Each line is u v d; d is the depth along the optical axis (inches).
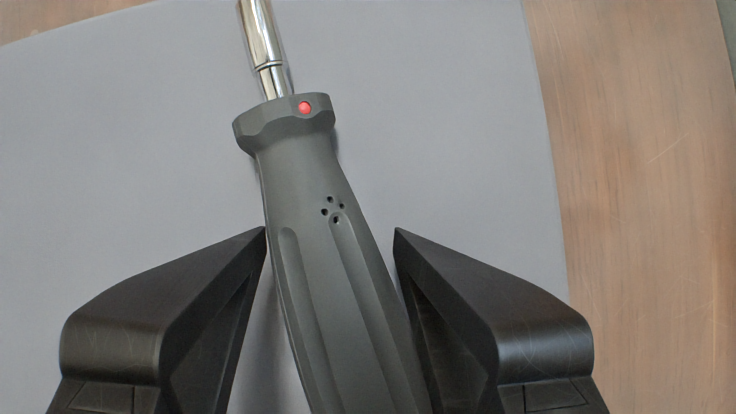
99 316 2.69
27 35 5.70
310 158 5.12
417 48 6.37
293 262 5.04
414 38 6.36
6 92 5.63
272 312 6.27
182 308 3.01
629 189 6.93
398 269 5.58
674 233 7.08
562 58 6.71
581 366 2.94
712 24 7.08
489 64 6.50
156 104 5.96
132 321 2.71
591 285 6.91
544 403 2.76
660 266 7.07
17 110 5.68
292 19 6.14
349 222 5.15
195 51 6.00
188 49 5.98
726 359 7.38
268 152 5.11
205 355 4.13
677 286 7.13
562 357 2.91
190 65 6.00
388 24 6.31
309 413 6.38
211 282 3.58
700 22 7.04
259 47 5.26
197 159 6.07
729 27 7.02
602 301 6.95
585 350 2.94
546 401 2.78
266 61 5.27
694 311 7.21
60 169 5.81
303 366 5.09
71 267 5.88
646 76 6.91
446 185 6.49
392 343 5.07
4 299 5.74
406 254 5.16
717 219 7.20
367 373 4.85
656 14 6.91
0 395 5.76
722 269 7.26
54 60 5.72
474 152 6.52
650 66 6.92
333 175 5.24
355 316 4.90
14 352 5.78
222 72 6.06
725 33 7.16
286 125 4.96
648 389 7.15
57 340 5.88
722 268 7.26
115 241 5.96
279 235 5.07
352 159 6.32
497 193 6.58
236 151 6.13
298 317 5.01
